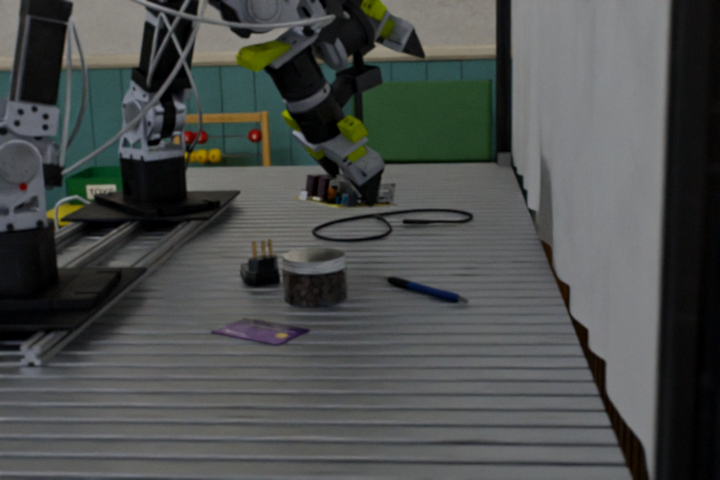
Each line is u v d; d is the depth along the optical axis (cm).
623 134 74.0
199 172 208.2
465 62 309.1
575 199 99.5
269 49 112.8
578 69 96.8
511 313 104.1
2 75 326.9
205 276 123.2
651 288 67.2
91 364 92.2
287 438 74.6
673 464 41.3
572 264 101.7
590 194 94.8
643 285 70.2
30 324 96.0
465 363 89.3
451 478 67.2
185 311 108.0
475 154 298.8
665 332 42.1
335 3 115.7
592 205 89.5
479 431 74.6
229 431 76.0
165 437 75.4
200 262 129.9
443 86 299.4
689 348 40.2
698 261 39.4
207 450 72.7
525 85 173.7
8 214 102.2
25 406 83.0
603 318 88.6
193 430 76.4
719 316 39.9
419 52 132.4
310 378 87.0
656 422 43.5
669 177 40.7
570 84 109.2
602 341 89.2
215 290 116.7
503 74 203.5
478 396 81.5
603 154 86.2
